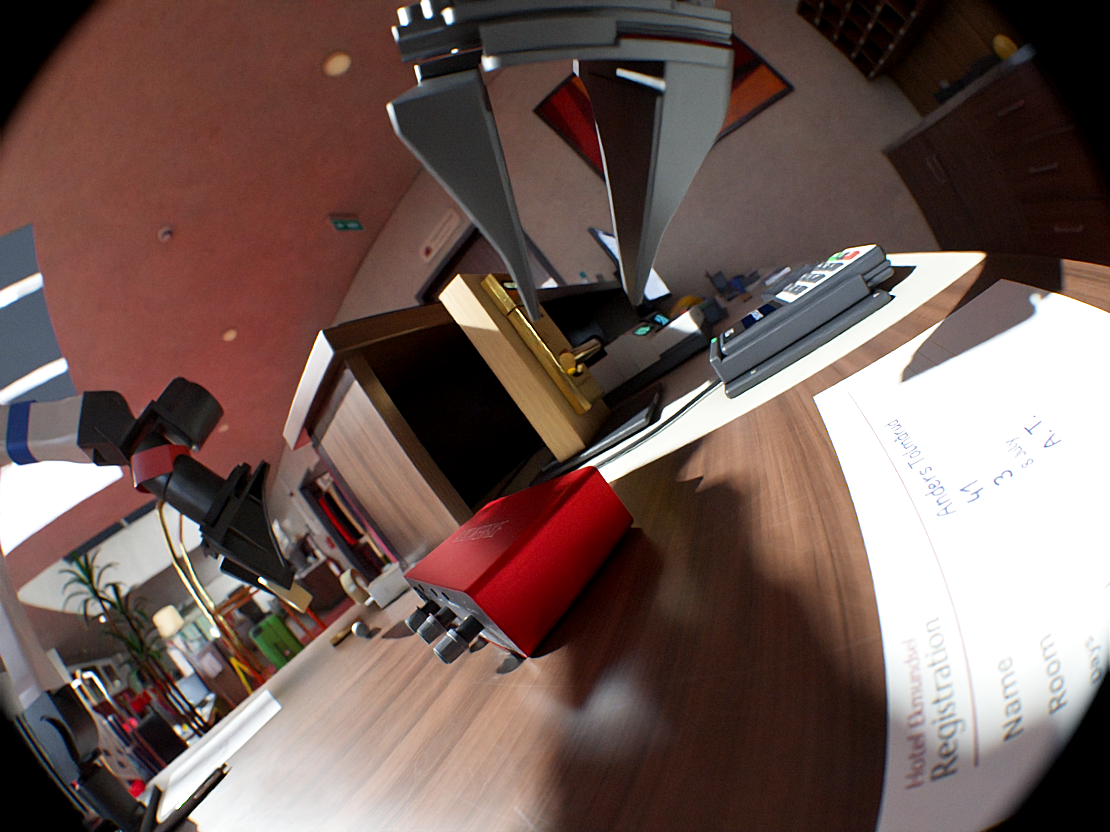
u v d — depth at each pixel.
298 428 0.504
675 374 0.534
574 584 0.161
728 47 1.079
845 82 0.881
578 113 1.597
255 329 2.366
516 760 0.085
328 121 1.296
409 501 0.453
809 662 0.060
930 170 0.713
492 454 0.787
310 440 0.573
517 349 0.417
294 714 0.196
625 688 0.094
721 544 0.130
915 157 0.755
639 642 0.111
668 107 0.063
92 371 1.087
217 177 1.072
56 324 0.653
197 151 0.853
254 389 3.063
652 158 0.075
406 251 2.491
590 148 1.665
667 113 0.064
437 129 0.063
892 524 0.072
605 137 0.102
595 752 0.075
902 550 0.063
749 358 0.259
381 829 0.065
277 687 0.290
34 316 0.677
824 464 0.121
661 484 0.224
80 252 0.604
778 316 0.244
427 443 0.678
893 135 0.884
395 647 0.238
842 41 0.701
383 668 0.211
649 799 0.052
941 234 0.915
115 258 0.841
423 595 0.226
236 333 2.176
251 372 2.791
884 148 0.923
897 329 0.148
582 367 0.455
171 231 1.057
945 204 0.754
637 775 0.060
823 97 0.996
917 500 0.069
